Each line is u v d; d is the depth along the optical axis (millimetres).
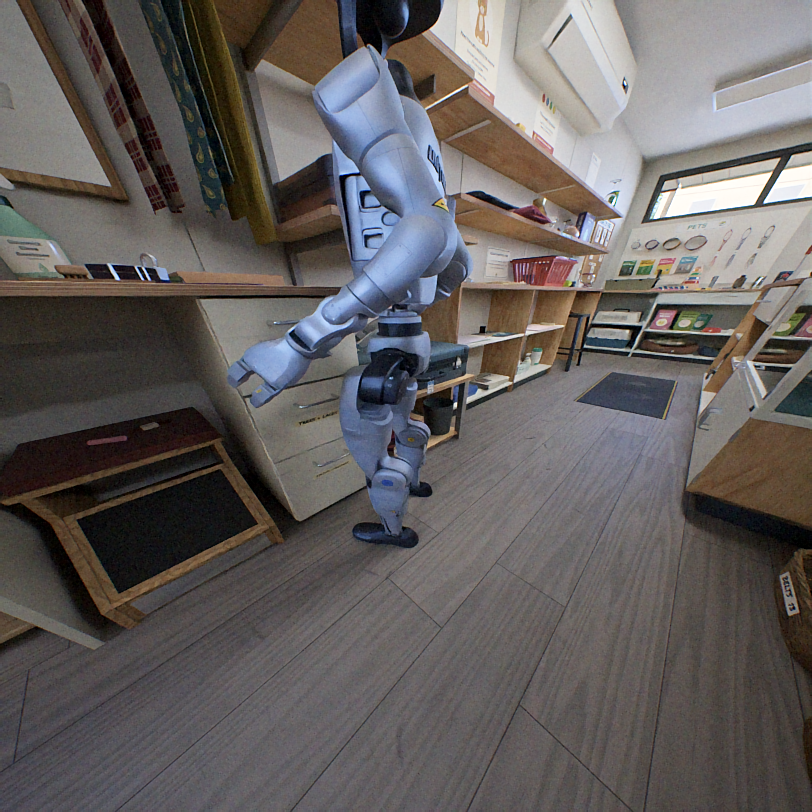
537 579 707
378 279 310
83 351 697
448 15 950
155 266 467
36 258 537
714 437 935
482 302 1817
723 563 745
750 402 798
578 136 1773
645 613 630
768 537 823
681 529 854
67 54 524
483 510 936
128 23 553
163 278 481
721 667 538
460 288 1169
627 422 1571
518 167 1369
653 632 594
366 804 396
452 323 1273
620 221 2953
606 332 3326
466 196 1036
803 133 2182
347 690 511
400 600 661
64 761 435
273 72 720
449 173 1221
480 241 1551
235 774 422
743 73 1655
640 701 494
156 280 433
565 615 627
